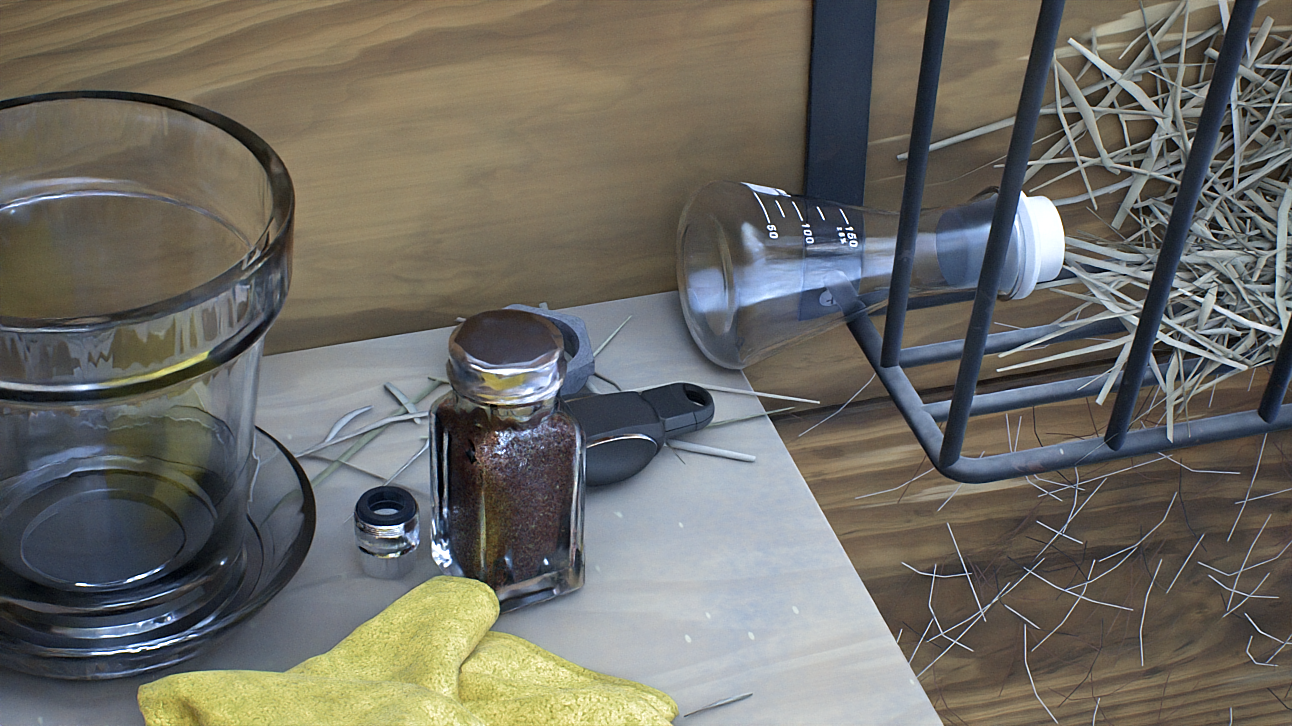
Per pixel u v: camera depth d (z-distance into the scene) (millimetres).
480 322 1216
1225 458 1578
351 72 1323
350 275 1377
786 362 1469
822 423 1488
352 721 1151
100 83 1294
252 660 1232
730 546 1289
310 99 1325
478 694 1195
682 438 1344
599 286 1416
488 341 1207
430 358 1384
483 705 1178
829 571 1278
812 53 1378
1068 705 1639
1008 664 1612
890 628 1576
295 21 1303
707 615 1256
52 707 1209
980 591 1579
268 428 1344
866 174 1425
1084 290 1495
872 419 1501
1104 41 1422
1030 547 1573
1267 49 1450
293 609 1255
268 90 1317
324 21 1307
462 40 1330
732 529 1298
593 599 1263
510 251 1393
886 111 1409
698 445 1335
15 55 1276
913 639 1584
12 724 1202
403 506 1266
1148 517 1585
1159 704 1658
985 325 1277
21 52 1276
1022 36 1408
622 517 1302
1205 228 1457
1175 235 1254
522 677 1220
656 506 1308
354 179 1351
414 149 1352
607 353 1389
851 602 1264
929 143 1310
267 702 1152
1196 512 1592
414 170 1357
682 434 1328
